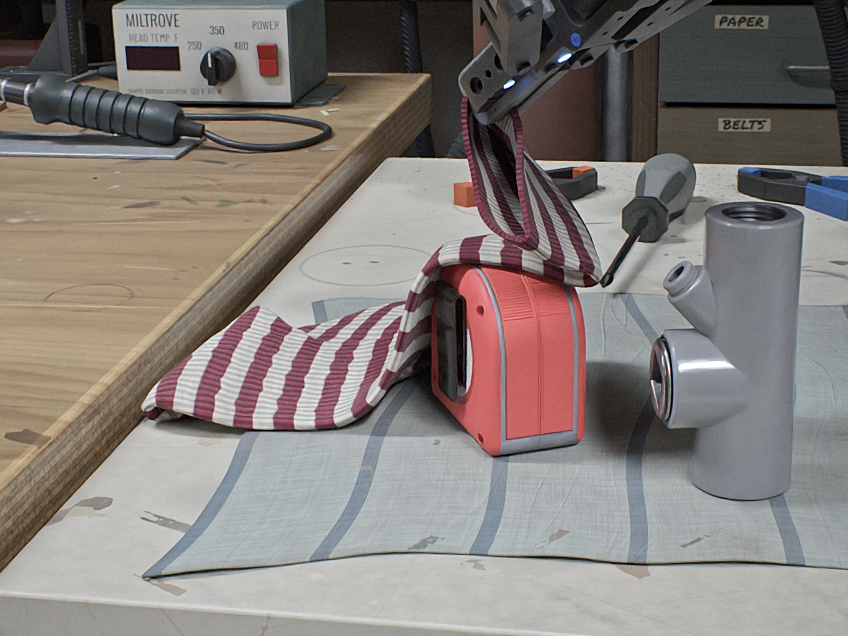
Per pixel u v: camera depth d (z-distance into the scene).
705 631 0.468
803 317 0.727
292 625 0.485
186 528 0.541
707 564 0.507
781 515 0.537
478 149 0.587
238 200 0.880
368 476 0.575
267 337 0.674
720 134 2.343
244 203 0.873
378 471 0.579
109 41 3.142
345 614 0.483
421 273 0.593
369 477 0.574
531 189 0.566
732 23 2.288
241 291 0.778
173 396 0.618
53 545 0.531
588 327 0.721
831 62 1.807
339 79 1.223
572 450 0.593
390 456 0.591
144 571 0.512
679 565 0.507
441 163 1.038
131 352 0.650
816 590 0.490
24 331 0.678
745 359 0.532
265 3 1.101
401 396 0.648
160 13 1.109
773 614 0.476
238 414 0.616
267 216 0.846
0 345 0.662
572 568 0.507
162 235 0.816
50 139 1.028
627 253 0.796
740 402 0.535
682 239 0.857
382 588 0.497
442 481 0.569
